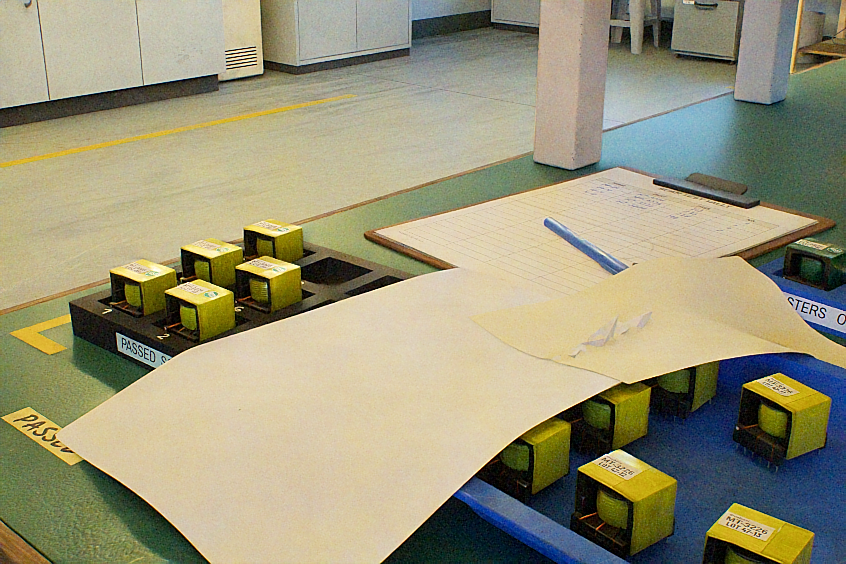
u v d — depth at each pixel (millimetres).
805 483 488
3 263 2889
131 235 3115
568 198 907
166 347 583
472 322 611
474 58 6105
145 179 3681
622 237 808
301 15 5493
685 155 1064
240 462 462
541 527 408
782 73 1299
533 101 4962
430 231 821
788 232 824
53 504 473
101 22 4569
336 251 727
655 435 530
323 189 3574
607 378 503
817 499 476
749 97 1309
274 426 475
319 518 436
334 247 800
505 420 468
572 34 962
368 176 3728
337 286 665
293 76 5546
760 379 510
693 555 437
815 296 654
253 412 486
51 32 4411
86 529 455
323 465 457
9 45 4291
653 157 1056
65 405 562
